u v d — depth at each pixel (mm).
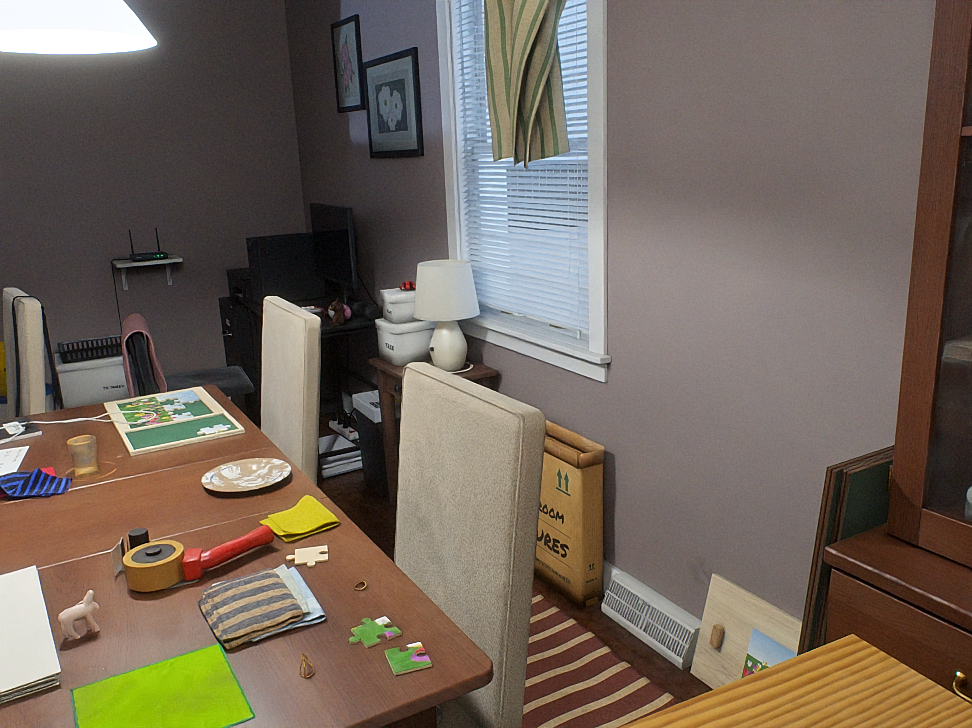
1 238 4310
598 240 2555
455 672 1207
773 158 1951
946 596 1240
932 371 1311
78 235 4486
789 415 2035
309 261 4441
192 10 4542
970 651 1207
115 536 1696
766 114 1948
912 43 1618
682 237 2258
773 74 1913
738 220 2075
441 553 1629
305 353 2288
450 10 3147
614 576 2720
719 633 2288
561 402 2916
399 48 3576
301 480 1948
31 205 4347
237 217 4887
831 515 1429
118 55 4407
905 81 1642
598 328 2629
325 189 4681
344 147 4324
